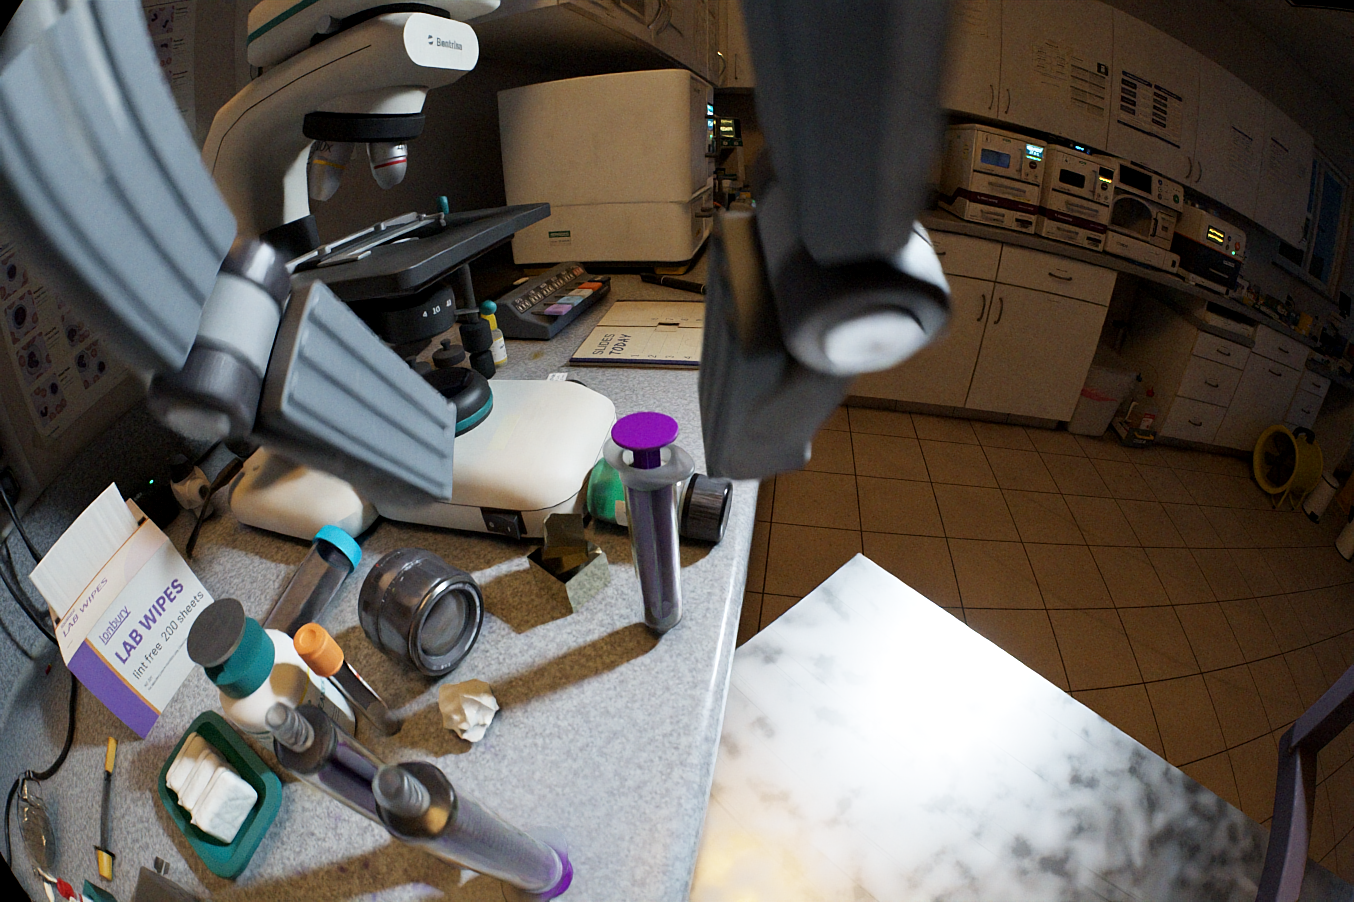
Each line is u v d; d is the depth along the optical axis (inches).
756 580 55.87
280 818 5.21
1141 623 44.96
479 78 30.76
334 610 9.68
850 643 14.32
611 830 6.47
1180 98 45.24
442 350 20.87
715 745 8.15
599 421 13.67
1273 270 61.94
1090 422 78.66
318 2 5.00
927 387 78.92
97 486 8.94
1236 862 4.52
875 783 10.51
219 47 9.61
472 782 6.91
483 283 28.00
